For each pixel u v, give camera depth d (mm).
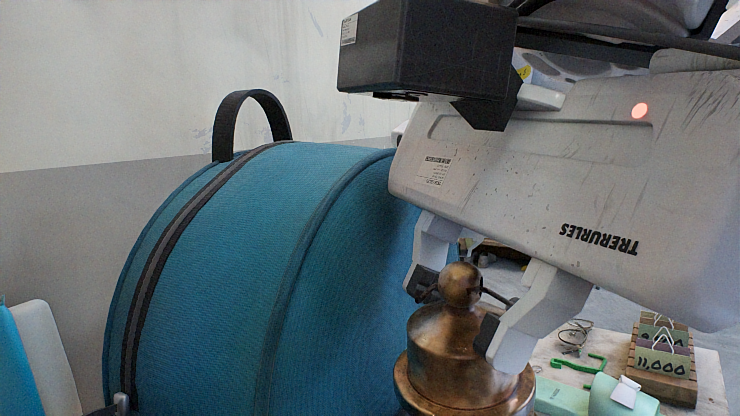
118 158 487
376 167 301
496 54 161
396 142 514
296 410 235
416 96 182
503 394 206
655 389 667
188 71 550
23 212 418
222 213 276
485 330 187
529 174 186
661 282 125
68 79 441
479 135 231
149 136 514
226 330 237
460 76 157
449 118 263
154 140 519
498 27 159
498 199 196
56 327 408
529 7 185
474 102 191
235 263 250
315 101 749
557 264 159
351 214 271
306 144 336
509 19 160
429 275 241
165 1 519
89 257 469
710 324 131
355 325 262
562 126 183
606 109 164
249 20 622
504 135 213
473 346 191
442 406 206
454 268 209
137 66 497
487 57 160
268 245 248
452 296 207
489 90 163
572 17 187
